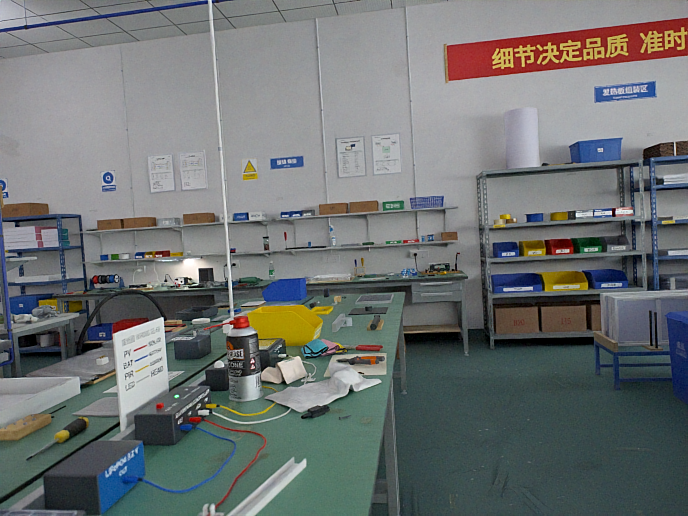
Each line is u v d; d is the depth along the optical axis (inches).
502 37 211.48
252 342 58.18
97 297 214.99
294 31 224.46
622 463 100.68
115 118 239.47
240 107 230.03
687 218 188.38
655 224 188.33
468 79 214.43
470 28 213.20
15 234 233.19
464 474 100.17
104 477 35.35
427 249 220.84
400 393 152.70
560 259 212.76
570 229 211.52
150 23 217.47
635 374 157.05
